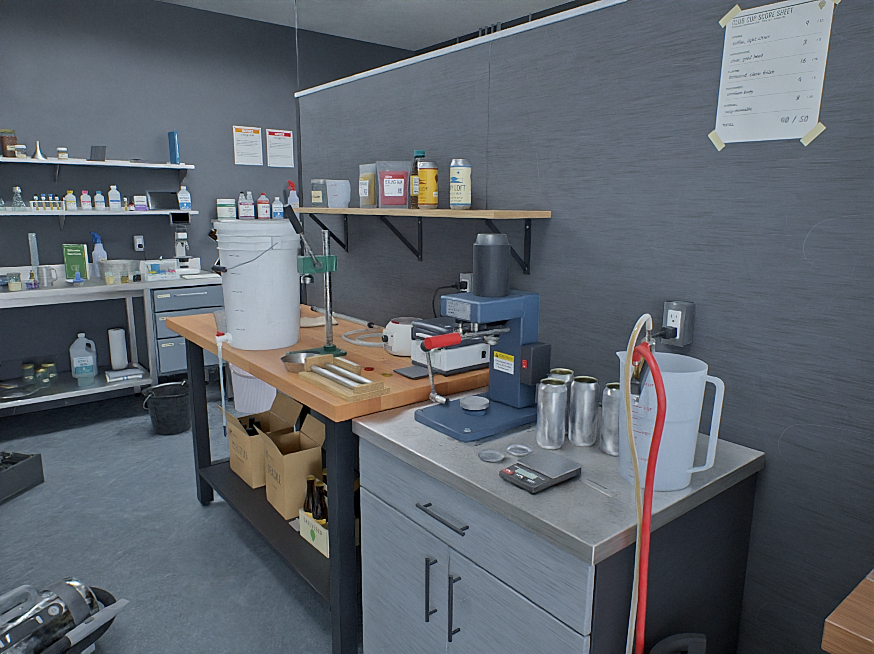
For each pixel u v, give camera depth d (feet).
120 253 14.311
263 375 6.406
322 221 9.657
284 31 15.874
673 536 3.982
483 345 6.341
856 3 3.867
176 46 14.344
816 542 4.445
